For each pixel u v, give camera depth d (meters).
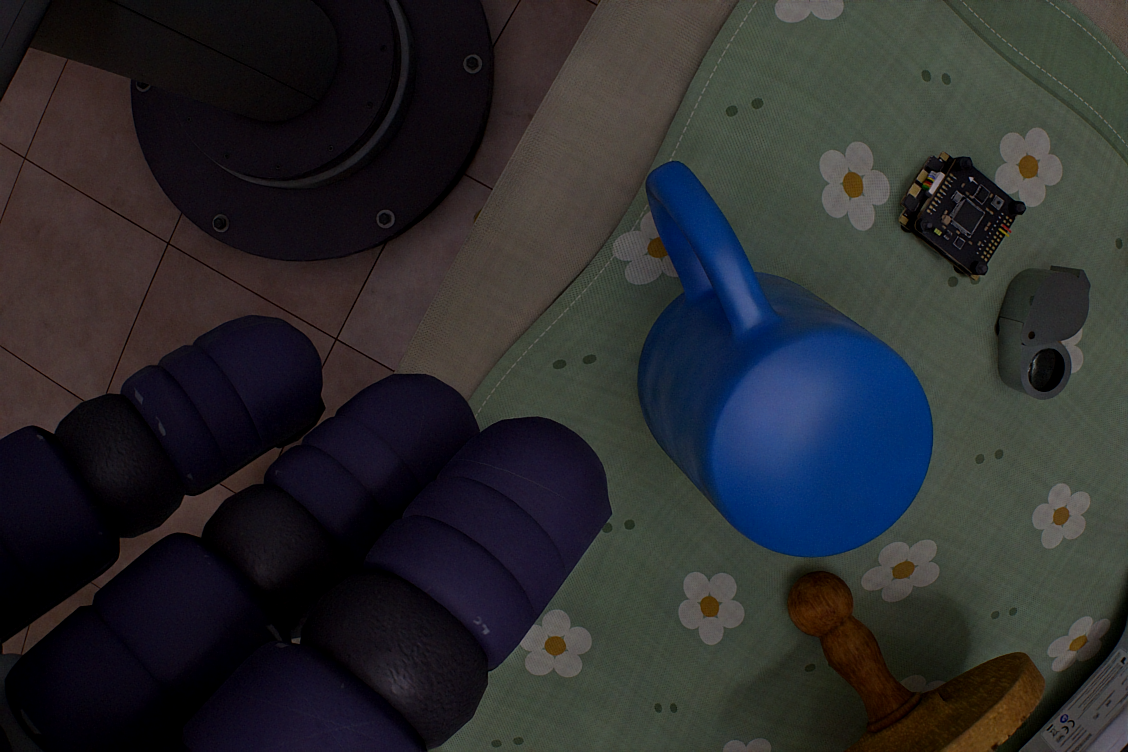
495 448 0.064
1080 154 0.303
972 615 0.339
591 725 0.347
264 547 0.065
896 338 0.317
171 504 0.074
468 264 0.317
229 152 0.942
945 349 0.318
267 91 0.796
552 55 1.058
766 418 0.210
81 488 0.066
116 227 1.095
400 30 0.957
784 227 0.309
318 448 0.074
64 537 0.064
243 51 0.679
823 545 0.216
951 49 0.297
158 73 0.614
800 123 0.302
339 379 1.135
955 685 0.318
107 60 0.544
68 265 1.104
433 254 1.105
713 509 0.329
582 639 0.339
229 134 0.938
